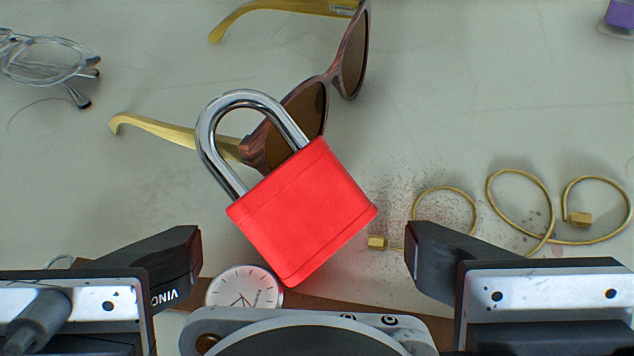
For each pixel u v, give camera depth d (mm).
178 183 275
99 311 120
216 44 369
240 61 351
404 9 380
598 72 308
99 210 266
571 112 286
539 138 274
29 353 114
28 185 284
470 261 129
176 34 384
